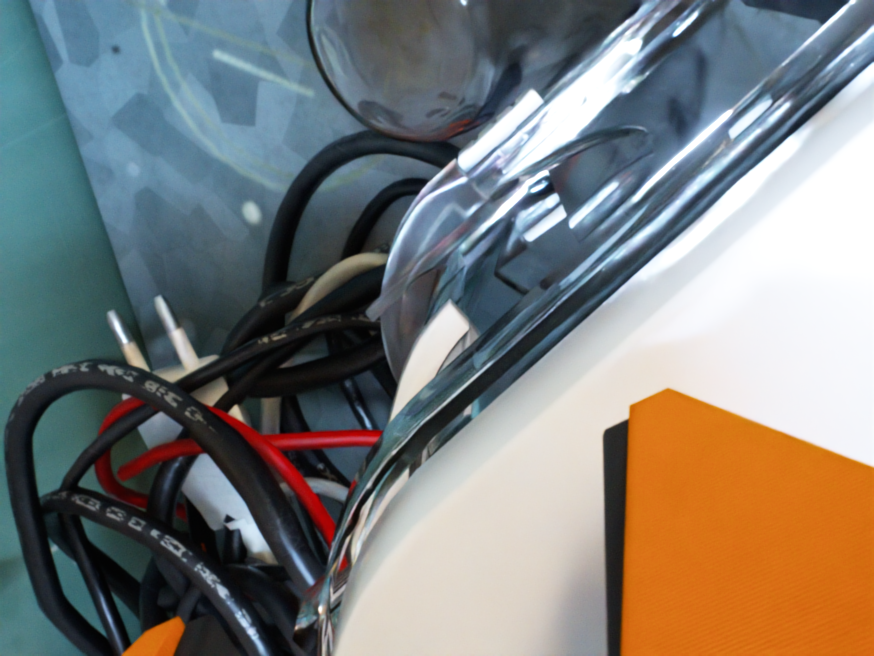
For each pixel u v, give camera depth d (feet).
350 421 1.549
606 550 0.246
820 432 0.323
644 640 0.199
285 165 1.466
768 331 0.318
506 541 0.329
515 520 0.328
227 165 1.507
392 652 0.334
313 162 1.391
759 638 0.185
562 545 0.329
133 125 1.556
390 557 0.331
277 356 1.303
